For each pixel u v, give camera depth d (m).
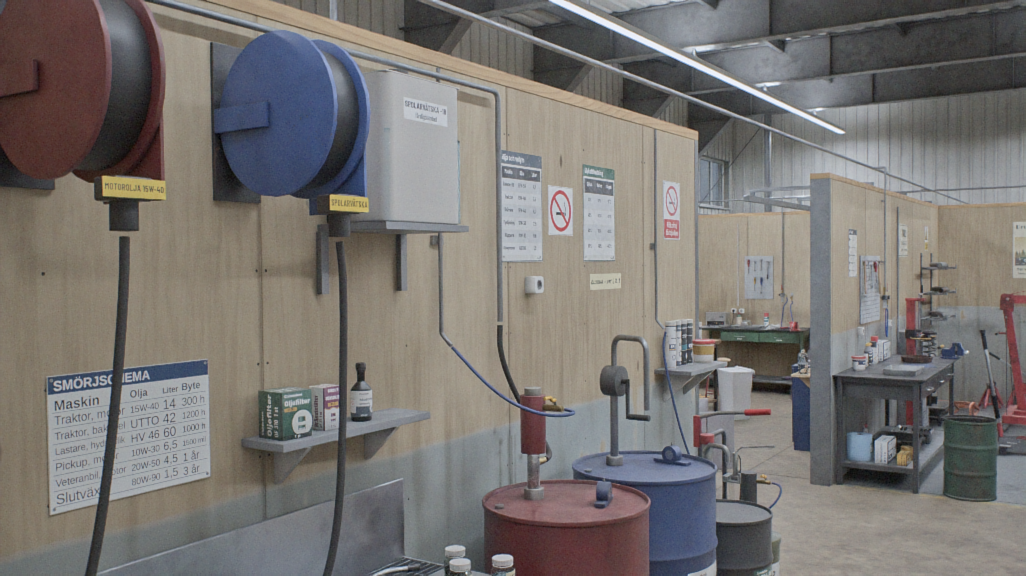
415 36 10.031
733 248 13.506
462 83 3.152
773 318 13.211
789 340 12.475
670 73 14.177
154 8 2.183
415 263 3.006
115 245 2.101
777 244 13.148
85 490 2.040
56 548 1.988
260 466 2.464
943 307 11.980
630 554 2.927
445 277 3.142
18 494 1.918
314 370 2.629
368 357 2.819
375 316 2.845
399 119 2.536
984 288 11.711
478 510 3.316
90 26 1.651
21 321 1.921
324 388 2.506
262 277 2.465
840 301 7.716
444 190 2.709
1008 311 9.988
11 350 1.904
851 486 7.443
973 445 6.926
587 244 3.985
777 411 11.216
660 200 4.632
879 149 17.375
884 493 7.209
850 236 7.985
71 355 2.014
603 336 4.122
